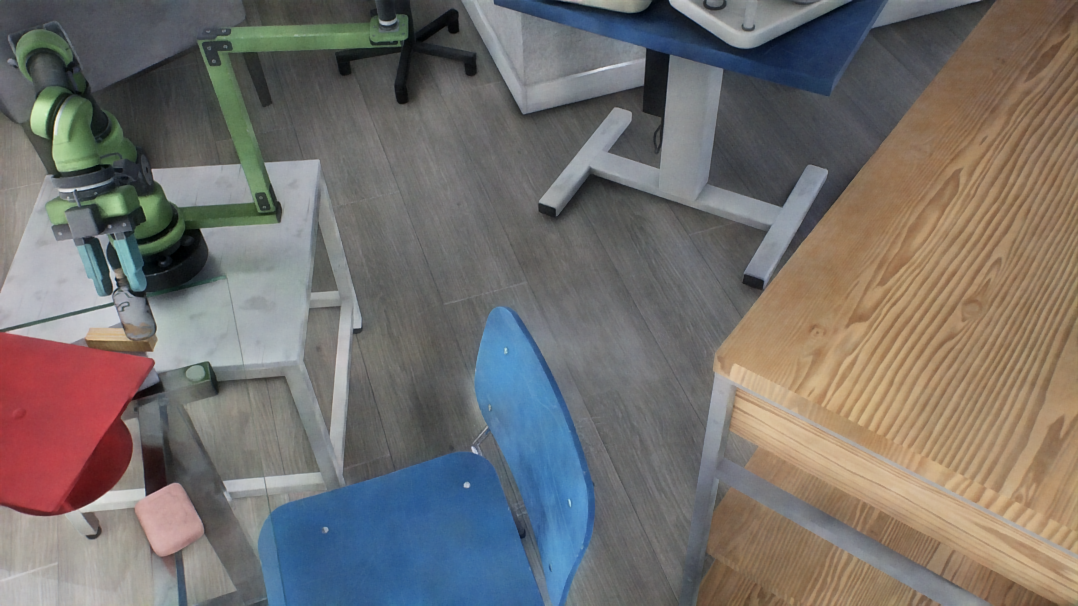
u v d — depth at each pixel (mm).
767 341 1169
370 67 3247
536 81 3007
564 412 1307
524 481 1479
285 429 2306
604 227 2722
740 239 2674
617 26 2090
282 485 2049
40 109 1195
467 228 2736
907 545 1550
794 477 1633
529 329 2485
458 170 2899
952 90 1469
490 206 2793
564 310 2524
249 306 1829
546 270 2620
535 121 3040
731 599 1730
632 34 2084
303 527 1623
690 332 2462
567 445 1296
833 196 2773
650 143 2953
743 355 1156
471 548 1597
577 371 2391
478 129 3023
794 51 2000
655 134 2970
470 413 2318
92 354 1366
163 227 1811
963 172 1351
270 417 2330
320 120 3070
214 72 1627
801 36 2033
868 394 1114
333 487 2063
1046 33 1550
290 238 1945
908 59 3177
